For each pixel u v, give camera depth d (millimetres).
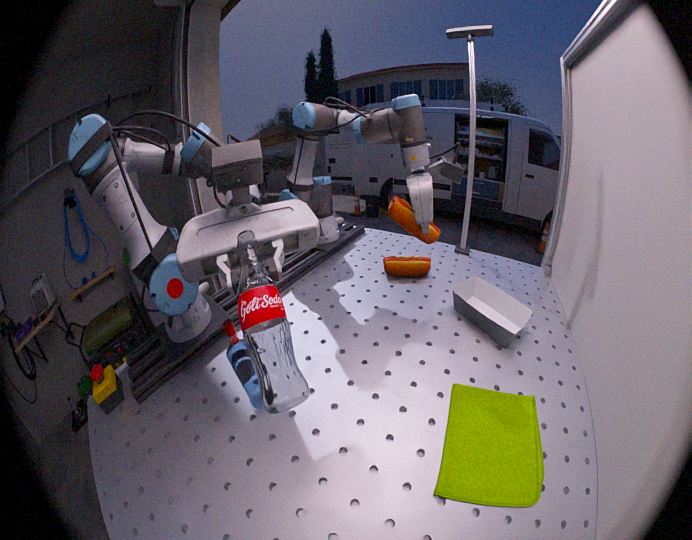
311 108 491
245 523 157
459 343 413
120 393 242
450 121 3150
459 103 3355
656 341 81
